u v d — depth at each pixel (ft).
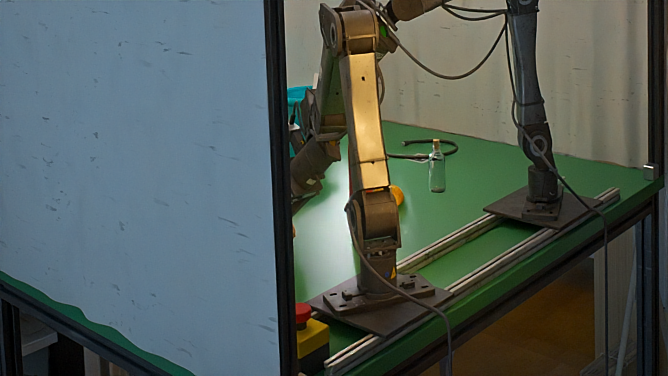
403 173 7.797
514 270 5.828
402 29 9.237
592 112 7.851
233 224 4.457
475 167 7.851
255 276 4.381
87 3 5.205
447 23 8.844
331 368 4.671
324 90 5.931
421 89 9.121
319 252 6.267
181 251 4.801
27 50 5.756
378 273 5.204
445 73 8.907
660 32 7.271
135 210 5.017
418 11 6.425
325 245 6.380
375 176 5.298
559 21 8.014
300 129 6.563
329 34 5.566
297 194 6.341
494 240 6.309
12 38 5.851
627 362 9.723
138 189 4.981
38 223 5.848
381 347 4.942
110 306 5.357
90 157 5.318
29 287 6.074
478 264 5.944
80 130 5.353
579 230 6.421
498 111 8.527
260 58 4.218
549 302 12.980
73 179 5.533
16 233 6.046
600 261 10.740
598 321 10.827
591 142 7.879
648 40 7.320
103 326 5.463
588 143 7.899
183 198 4.744
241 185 4.391
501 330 12.274
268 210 4.281
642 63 7.518
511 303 5.868
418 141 8.596
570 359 11.471
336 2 9.169
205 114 4.551
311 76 8.922
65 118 5.532
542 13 8.111
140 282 5.045
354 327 5.211
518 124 6.670
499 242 6.271
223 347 4.591
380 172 5.313
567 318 12.500
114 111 5.122
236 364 4.532
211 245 4.604
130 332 5.182
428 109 9.103
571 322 12.386
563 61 8.021
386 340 4.981
